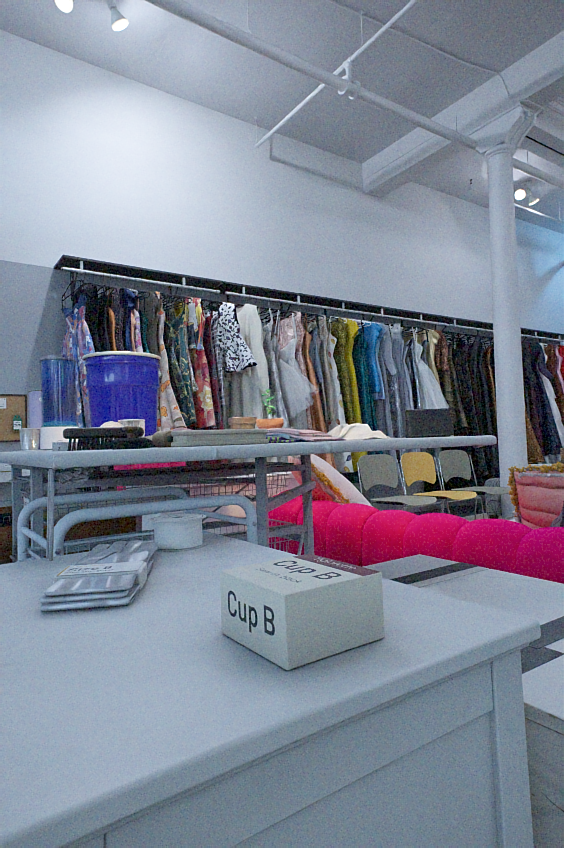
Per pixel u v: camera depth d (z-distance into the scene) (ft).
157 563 2.291
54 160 14.401
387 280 21.411
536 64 15.156
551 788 1.949
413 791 1.231
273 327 17.428
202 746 0.904
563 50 14.553
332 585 1.257
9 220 13.706
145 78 15.710
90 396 6.945
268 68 15.449
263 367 15.671
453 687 1.307
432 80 16.248
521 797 1.424
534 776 2.000
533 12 13.896
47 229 14.207
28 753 0.909
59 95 14.568
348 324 18.149
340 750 1.101
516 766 1.419
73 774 0.846
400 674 1.151
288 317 16.862
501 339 16.158
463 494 14.428
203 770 0.881
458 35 14.522
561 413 24.893
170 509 3.083
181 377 14.264
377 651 1.271
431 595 1.699
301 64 12.943
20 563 2.407
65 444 3.051
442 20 13.988
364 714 1.113
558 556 4.857
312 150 19.506
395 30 14.196
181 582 1.962
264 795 0.996
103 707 1.052
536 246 27.712
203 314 14.957
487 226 25.390
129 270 14.518
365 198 20.921
